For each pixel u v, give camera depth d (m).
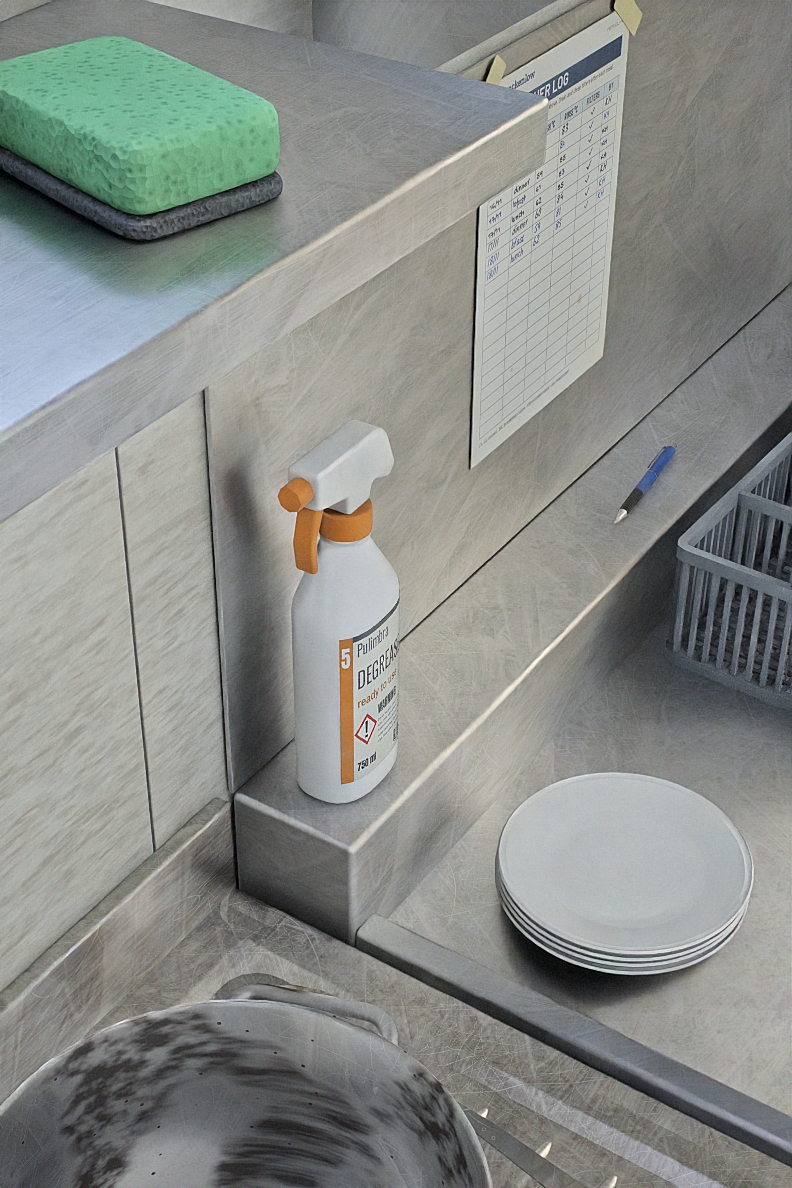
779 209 1.783
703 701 1.495
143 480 1.052
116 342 0.580
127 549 1.063
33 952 1.121
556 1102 1.139
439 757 1.286
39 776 1.064
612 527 1.519
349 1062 0.992
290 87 0.759
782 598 1.433
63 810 1.096
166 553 1.097
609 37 1.346
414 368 1.268
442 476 1.360
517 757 1.405
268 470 1.152
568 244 1.405
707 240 1.651
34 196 0.669
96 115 0.639
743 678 1.500
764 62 1.623
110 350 0.576
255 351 0.632
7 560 0.973
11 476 0.544
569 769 1.426
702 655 1.513
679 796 1.349
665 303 1.616
